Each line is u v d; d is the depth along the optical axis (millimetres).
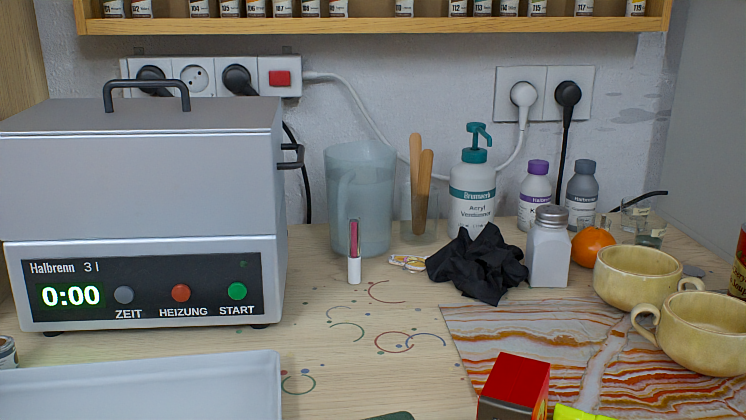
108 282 656
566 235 782
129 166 618
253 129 615
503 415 473
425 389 605
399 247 915
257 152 623
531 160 955
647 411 571
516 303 756
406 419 515
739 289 686
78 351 663
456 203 915
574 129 1033
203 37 922
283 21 850
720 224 883
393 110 990
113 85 669
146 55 910
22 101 833
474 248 812
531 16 906
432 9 937
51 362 644
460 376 624
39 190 619
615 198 1084
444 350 667
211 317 681
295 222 1035
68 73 918
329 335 693
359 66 961
